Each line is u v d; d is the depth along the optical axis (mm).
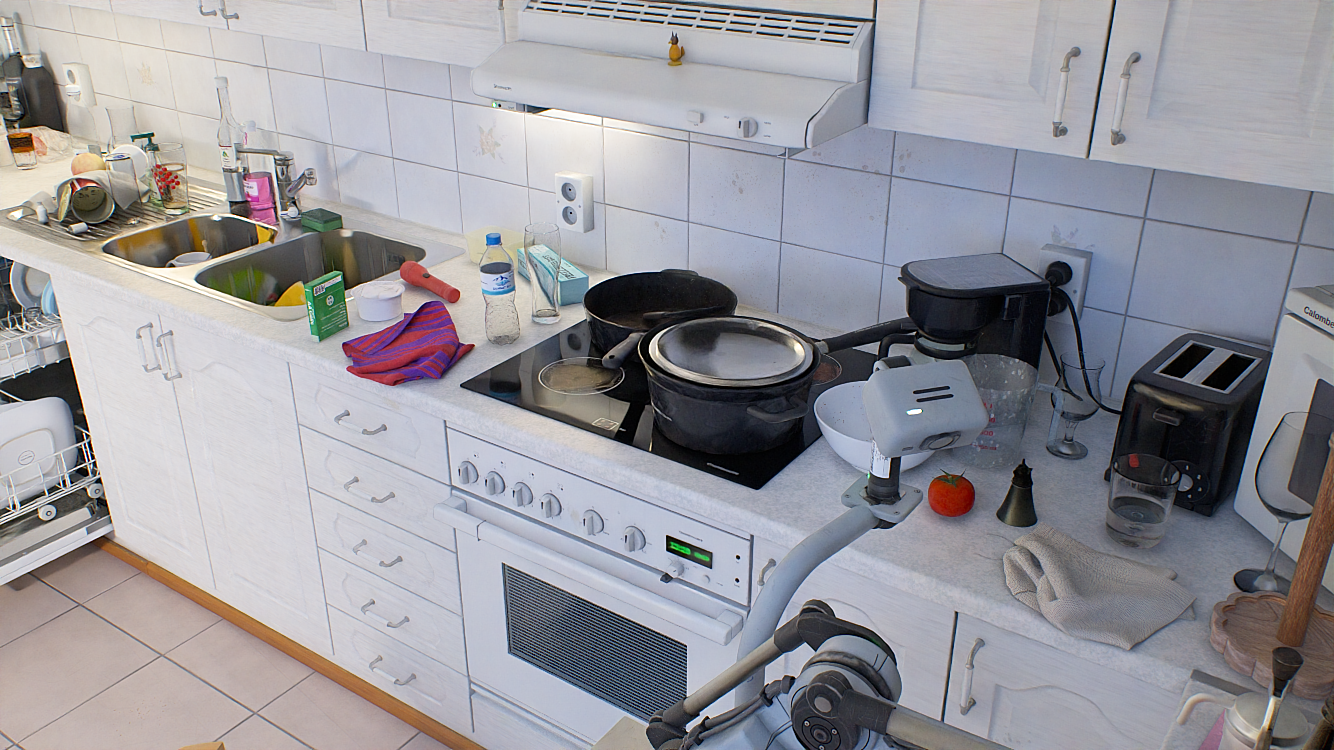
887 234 1971
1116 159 1389
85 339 2535
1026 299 1666
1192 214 1675
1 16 3281
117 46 3103
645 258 2303
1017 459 1676
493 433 1789
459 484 1937
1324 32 1226
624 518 1730
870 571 1454
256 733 2421
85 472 2969
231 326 2124
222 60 2866
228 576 2546
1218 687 1235
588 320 2008
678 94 1554
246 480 2348
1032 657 1396
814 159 2000
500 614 2001
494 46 1896
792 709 718
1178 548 1472
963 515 1540
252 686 2552
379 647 2283
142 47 3039
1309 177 1279
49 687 2554
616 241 2331
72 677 2583
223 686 2552
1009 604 1365
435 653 2171
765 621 972
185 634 2716
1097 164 1727
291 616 2446
